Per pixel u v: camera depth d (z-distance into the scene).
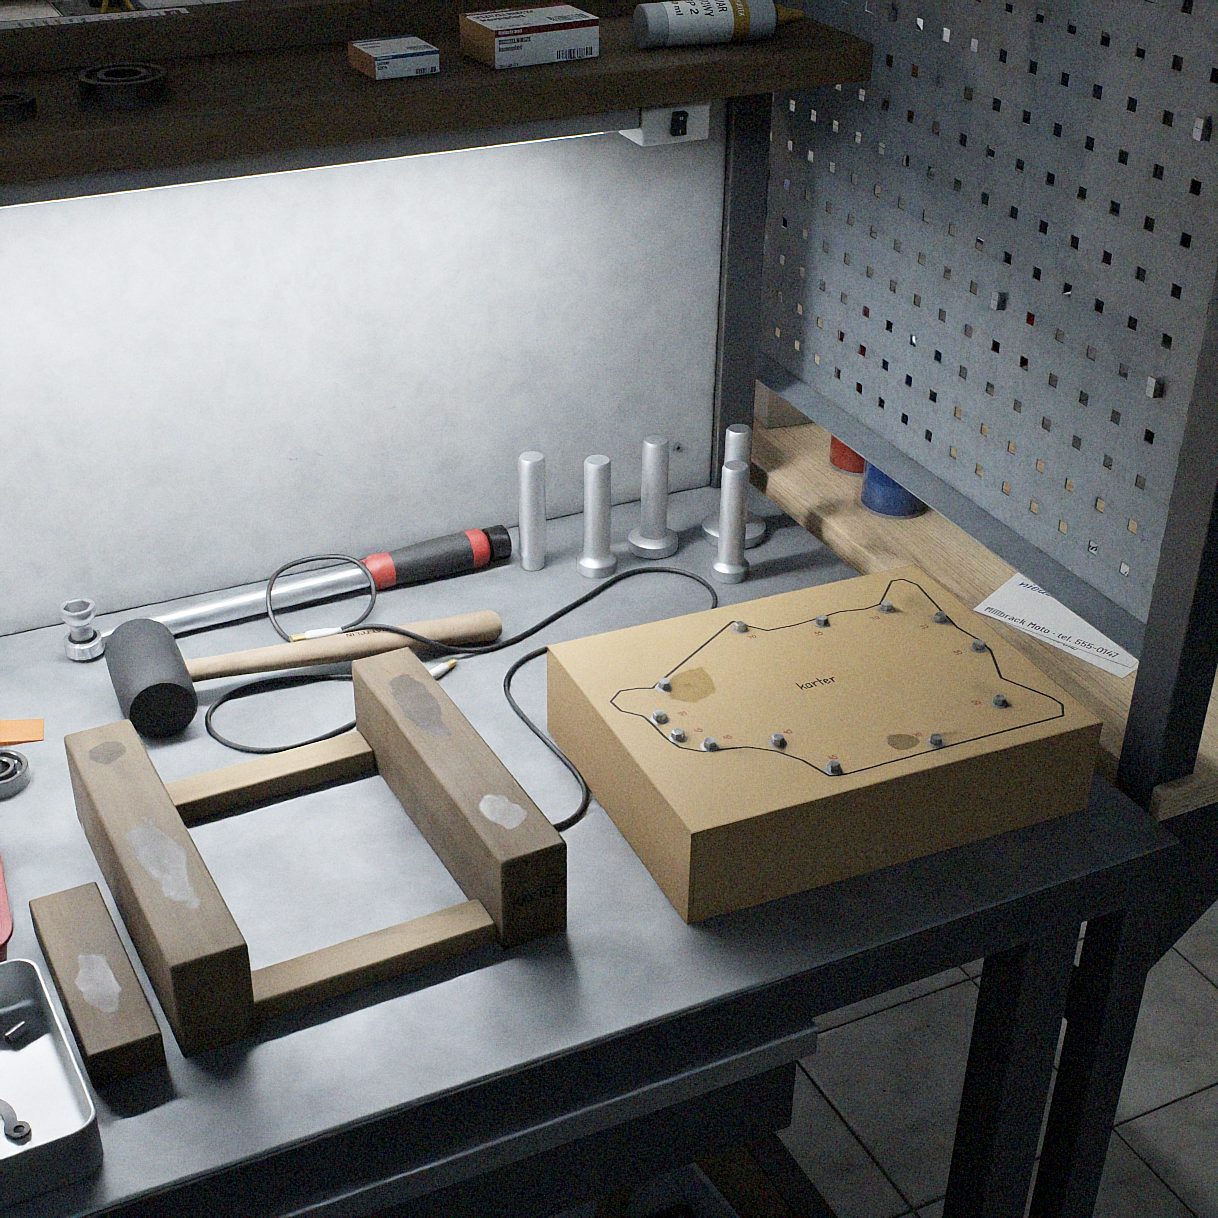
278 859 1.251
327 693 1.432
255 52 1.361
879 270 1.601
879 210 1.580
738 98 1.556
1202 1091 2.288
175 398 1.465
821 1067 2.315
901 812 1.233
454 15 1.422
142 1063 1.070
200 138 1.214
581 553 1.608
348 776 1.337
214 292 1.437
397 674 1.321
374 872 1.241
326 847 1.264
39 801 1.304
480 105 1.293
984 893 1.231
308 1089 1.066
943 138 1.473
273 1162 1.028
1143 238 1.284
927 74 1.474
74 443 1.445
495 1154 1.100
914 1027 2.380
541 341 1.594
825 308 1.698
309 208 1.439
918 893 1.230
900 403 1.617
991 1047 1.433
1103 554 1.403
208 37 1.345
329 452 1.552
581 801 1.314
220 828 1.280
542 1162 1.177
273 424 1.516
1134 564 1.371
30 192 1.197
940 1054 2.338
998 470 1.504
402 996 1.135
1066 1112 1.543
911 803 1.232
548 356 1.605
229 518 1.540
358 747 1.338
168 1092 1.062
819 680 1.316
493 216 1.515
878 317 1.619
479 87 1.286
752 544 1.649
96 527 1.488
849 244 1.636
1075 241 4.516
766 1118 1.264
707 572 1.610
